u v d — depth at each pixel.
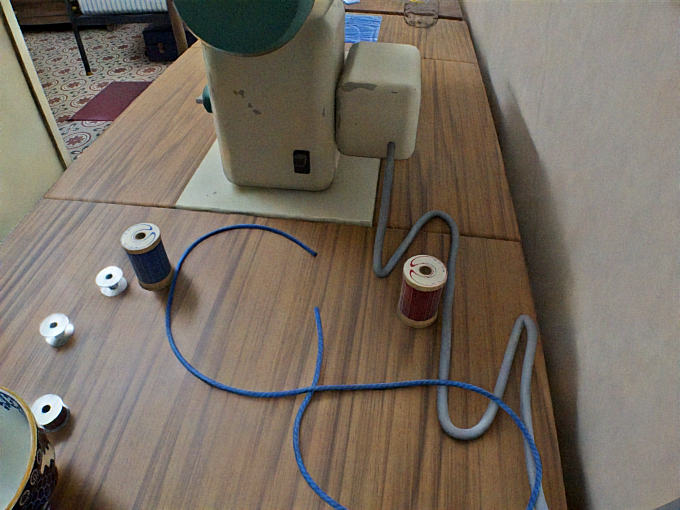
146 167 0.453
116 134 0.503
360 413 0.272
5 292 0.332
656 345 0.219
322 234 0.384
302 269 0.355
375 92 0.340
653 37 0.238
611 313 0.272
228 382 0.285
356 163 0.455
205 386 0.282
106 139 0.495
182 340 0.306
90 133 2.014
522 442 0.258
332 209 0.404
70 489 0.232
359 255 0.367
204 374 0.288
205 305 0.328
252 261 0.360
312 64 0.324
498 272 0.356
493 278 0.351
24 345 0.298
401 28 0.769
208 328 0.314
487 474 0.245
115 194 0.421
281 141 0.375
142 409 0.269
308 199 0.413
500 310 0.329
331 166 0.397
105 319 0.317
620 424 0.243
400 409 0.274
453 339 0.311
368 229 0.389
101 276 0.331
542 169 0.433
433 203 0.415
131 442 0.254
